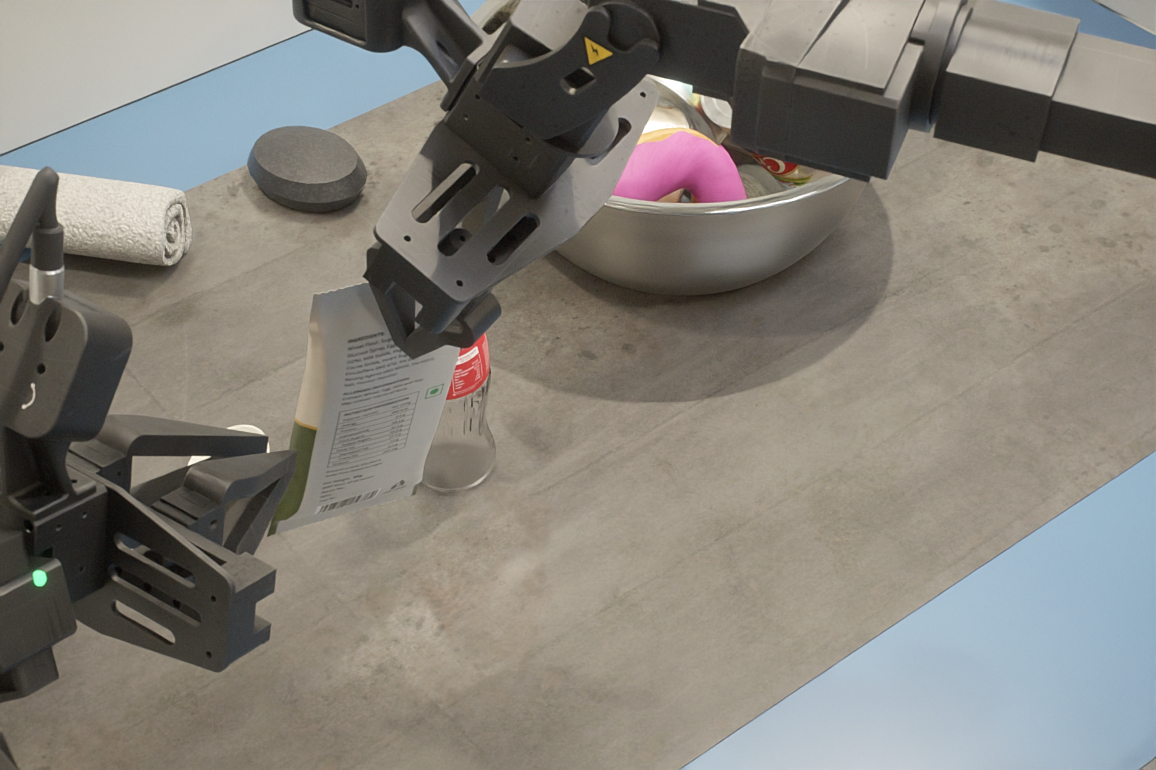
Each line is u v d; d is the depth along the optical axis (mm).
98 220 1287
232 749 1043
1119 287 1306
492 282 730
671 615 1107
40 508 714
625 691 1069
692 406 1227
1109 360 1256
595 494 1173
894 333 1275
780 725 1054
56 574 711
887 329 1278
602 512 1163
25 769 1036
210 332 1278
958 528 1153
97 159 1411
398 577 1128
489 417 1221
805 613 1107
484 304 773
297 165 1355
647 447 1201
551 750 1041
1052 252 1332
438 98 1463
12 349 698
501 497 1172
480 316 771
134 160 1410
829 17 644
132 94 1457
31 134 1422
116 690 1072
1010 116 642
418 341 811
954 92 643
